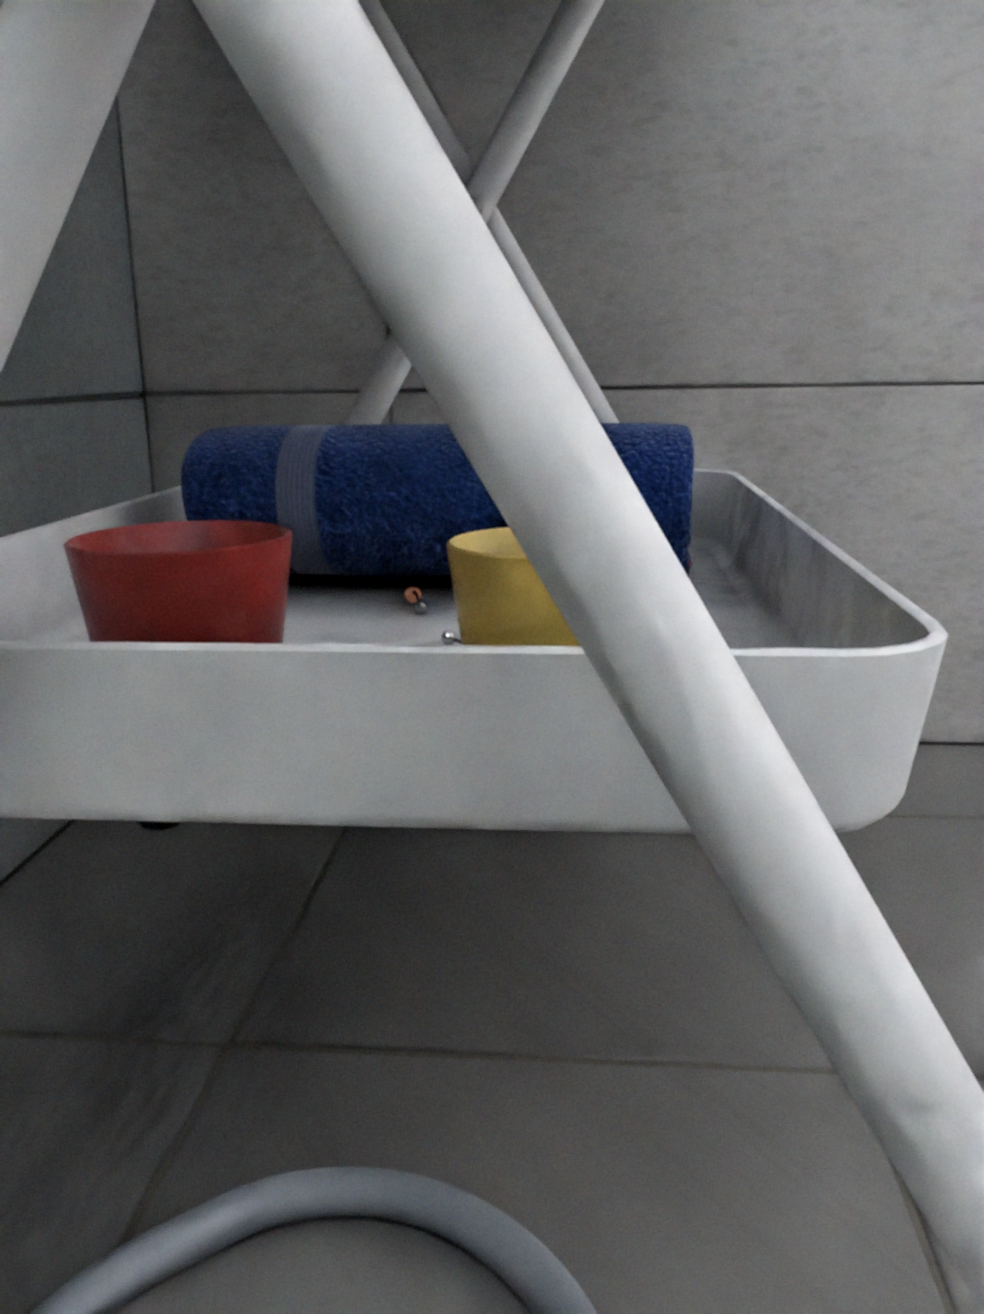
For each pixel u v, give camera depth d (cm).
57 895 68.5
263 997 57.0
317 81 16.0
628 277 85.8
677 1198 42.9
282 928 64.0
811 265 84.4
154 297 89.6
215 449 51.6
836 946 18.8
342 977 58.7
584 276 86.1
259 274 88.4
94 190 82.3
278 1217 41.0
